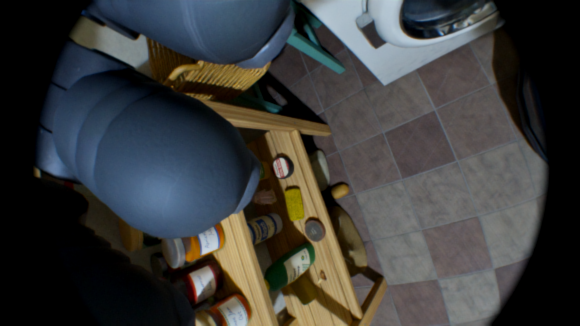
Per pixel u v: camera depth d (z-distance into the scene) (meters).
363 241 0.956
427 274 0.808
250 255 0.441
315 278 0.751
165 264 0.470
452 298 0.754
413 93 0.815
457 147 0.741
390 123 0.870
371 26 0.428
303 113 1.098
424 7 0.513
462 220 0.739
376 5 0.369
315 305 0.755
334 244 0.705
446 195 0.768
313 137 1.072
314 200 0.739
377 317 0.924
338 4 0.385
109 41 0.668
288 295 0.824
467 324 0.714
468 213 0.727
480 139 0.697
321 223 0.719
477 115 0.698
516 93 0.594
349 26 0.455
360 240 0.944
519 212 0.630
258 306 0.434
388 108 0.871
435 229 0.791
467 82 0.709
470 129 0.714
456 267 0.749
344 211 0.984
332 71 0.999
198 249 0.424
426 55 0.699
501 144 0.660
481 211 0.703
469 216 0.725
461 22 0.486
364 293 0.957
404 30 0.446
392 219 0.882
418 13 0.506
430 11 0.509
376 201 0.916
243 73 0.616
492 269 0.678
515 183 0.639
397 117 0.854
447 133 0.758
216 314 0.396
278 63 1.172
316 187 0.735
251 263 0.438
